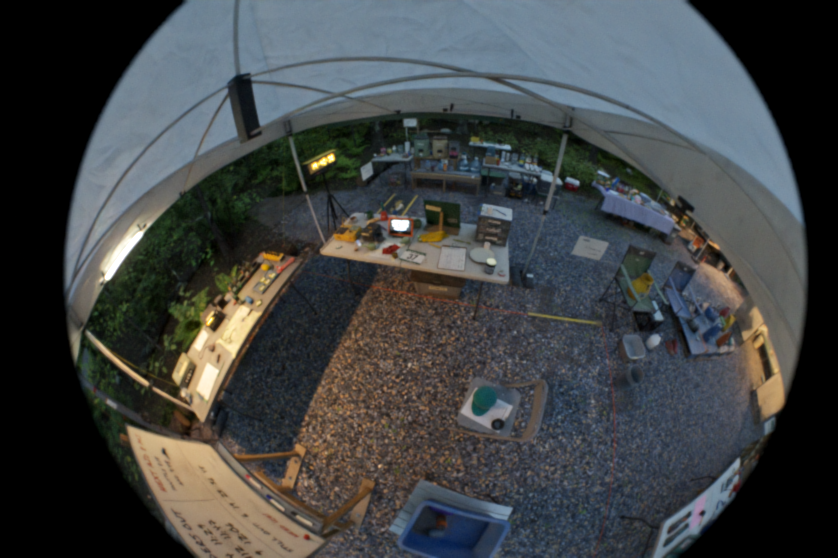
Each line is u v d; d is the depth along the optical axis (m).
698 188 0.263
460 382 1.775
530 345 2.003
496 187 4.474
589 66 0.391
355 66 0.945
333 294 2.484
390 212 3.847
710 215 0.232
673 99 0.169
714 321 1.566
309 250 3.140
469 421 1.163
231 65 0.394
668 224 3.053
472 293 2.508
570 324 2.147
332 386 1.704
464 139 9.261
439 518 0.645
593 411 1.414
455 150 3.906
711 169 0.185
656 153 0.435
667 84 0.144
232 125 0.950
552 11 0.201
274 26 0.335
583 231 3.506
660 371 1.498
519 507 0.911
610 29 0.131
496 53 0.780
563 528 0.644
